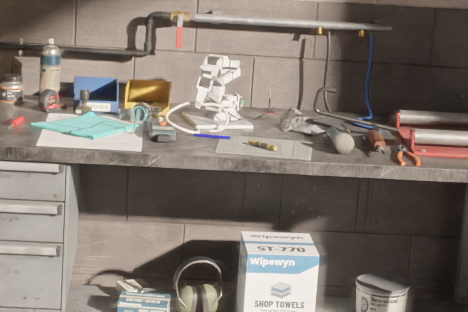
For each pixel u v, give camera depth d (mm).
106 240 4649
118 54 4421
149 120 4134
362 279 4500
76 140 3898
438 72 4564
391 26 4446
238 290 4493
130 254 4666
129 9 4456
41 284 3925
